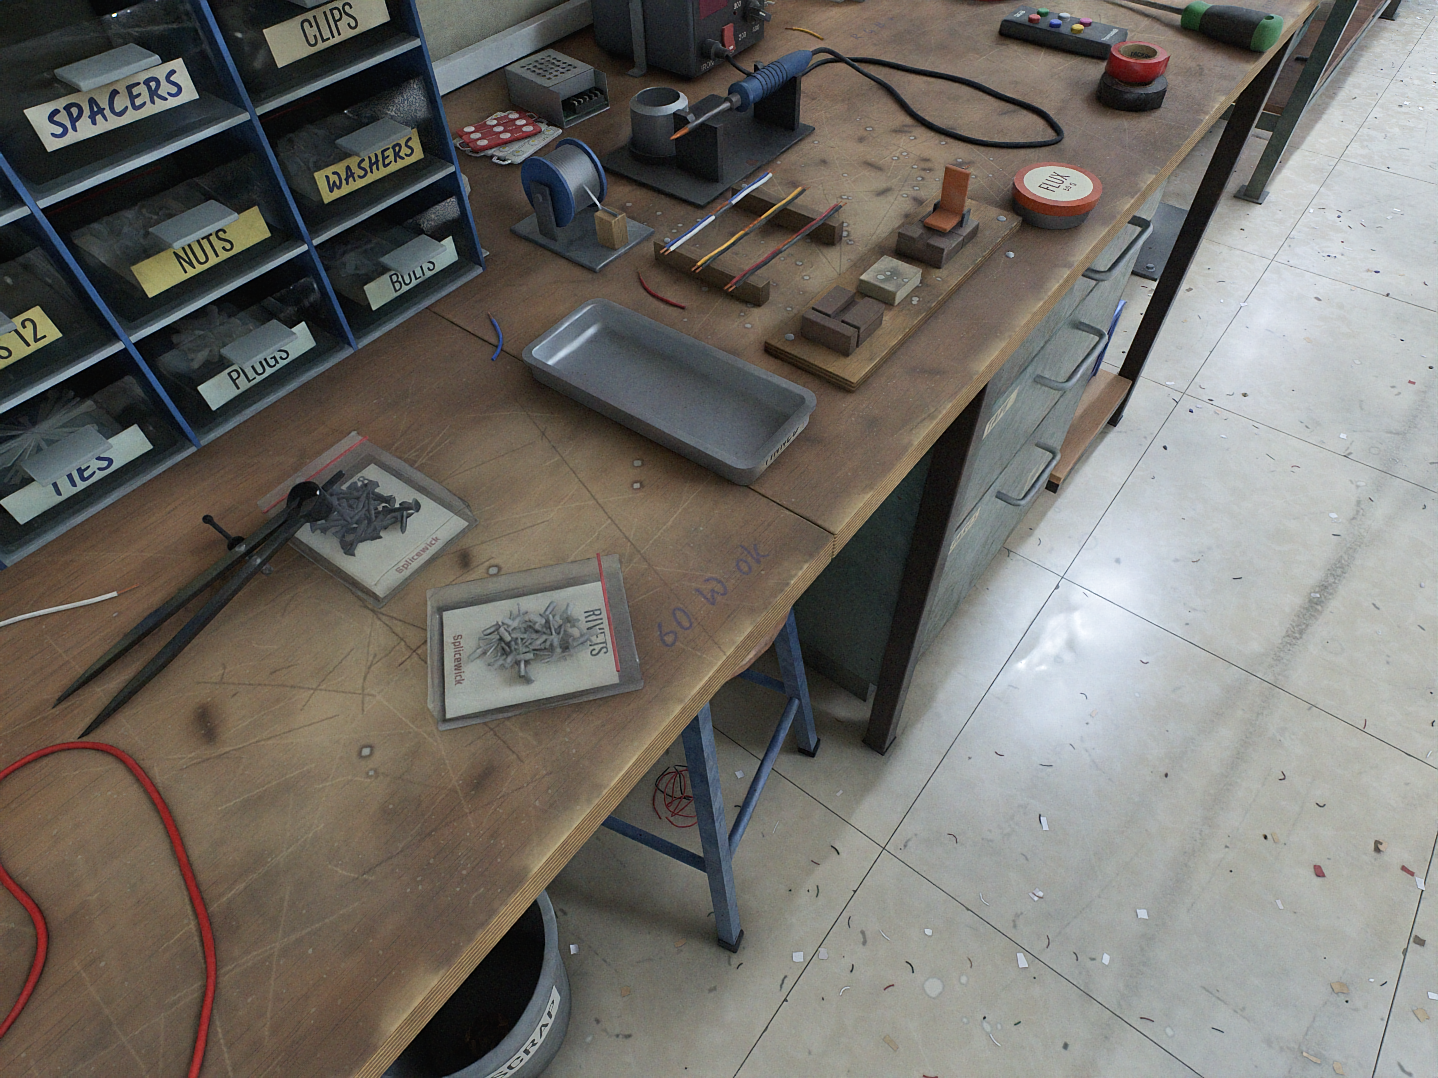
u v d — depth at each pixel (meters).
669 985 1.122
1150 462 1.688
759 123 0.819
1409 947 1.128
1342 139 2.464
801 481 0.531
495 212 0.740
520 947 1.149
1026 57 0.906
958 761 1.306
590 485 0.534
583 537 0.507
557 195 0.673
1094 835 1.230
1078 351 1.124
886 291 0.620
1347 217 2.211
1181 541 1.562
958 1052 1.066
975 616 1.471
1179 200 2.286
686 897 1.191
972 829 1.240
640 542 0.504
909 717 1.355
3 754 0.429
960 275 0.646
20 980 0.363
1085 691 1.375
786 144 0.792
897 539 1.026
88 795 0.414
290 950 0.367
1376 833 1.222
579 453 0.552
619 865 1.221
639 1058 1.071
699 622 0.467
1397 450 1.690
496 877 0.384
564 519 0.517
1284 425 1.742
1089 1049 1.064
